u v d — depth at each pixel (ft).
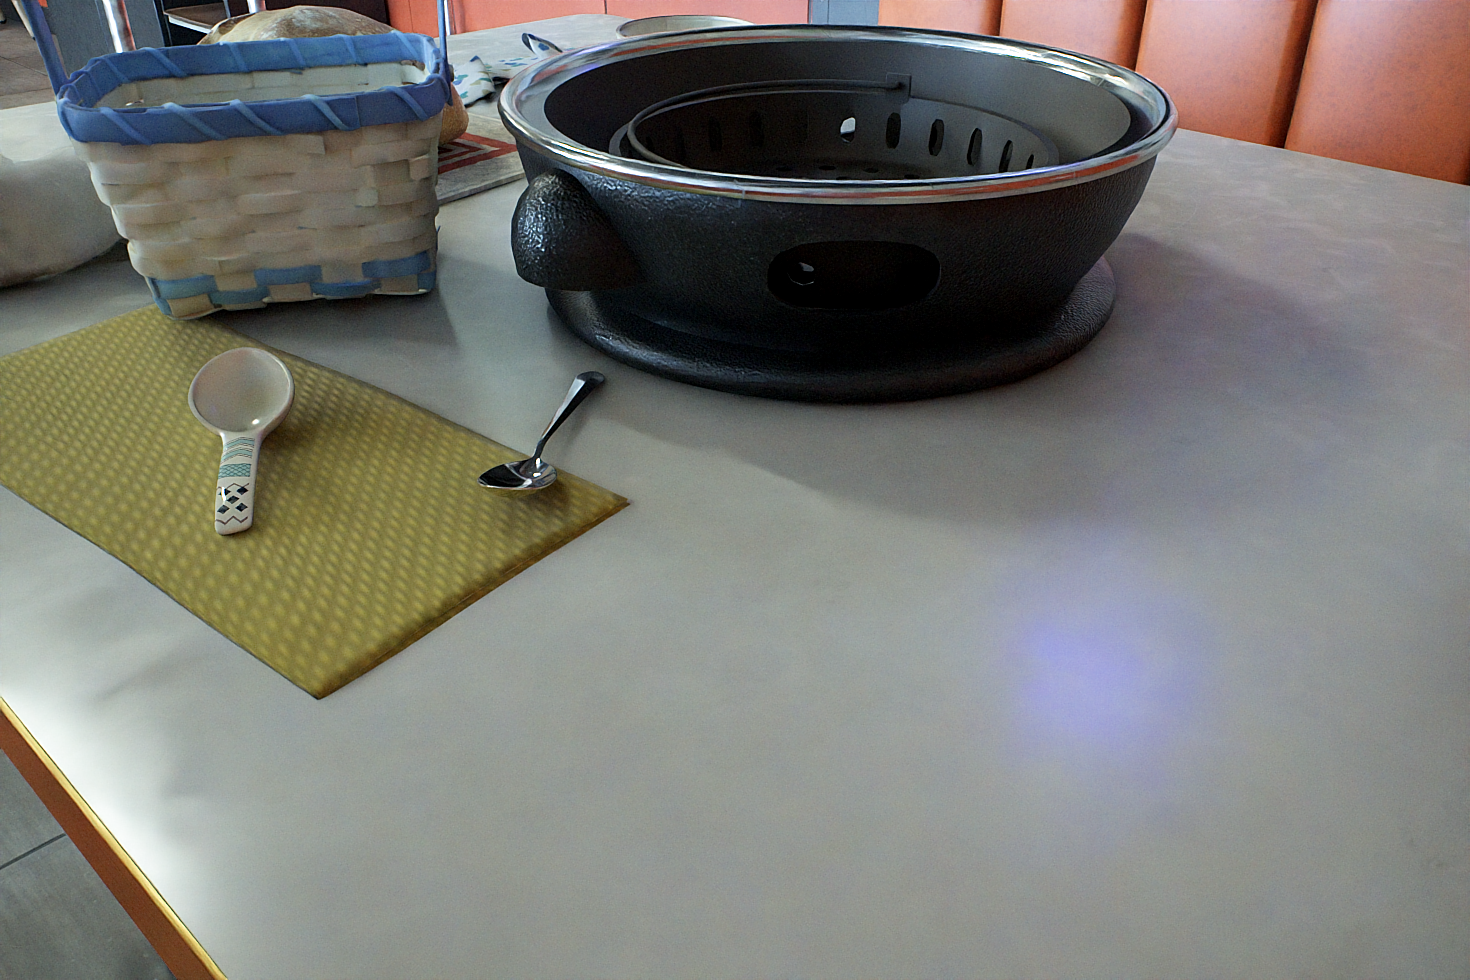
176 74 2.215
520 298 2.206
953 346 1.887
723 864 1.088
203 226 1.954
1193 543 1.535
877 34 2.544
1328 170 2.915
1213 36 4.551
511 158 2.916
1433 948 1.016
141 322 2.087
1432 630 1.385
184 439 1.736
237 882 1.067
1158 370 1.964
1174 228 2.552
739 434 1.772
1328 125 4.402
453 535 1.528
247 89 2.274
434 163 2.064
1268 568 1.489
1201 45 4.593
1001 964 1.000
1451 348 2.044
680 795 1.159
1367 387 1.916
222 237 1.979
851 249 1.784
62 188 2.207
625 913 1.041
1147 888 1.068
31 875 4.204
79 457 1.690
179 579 1.448
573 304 2.046
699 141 2.407
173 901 1.049
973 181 1.634
